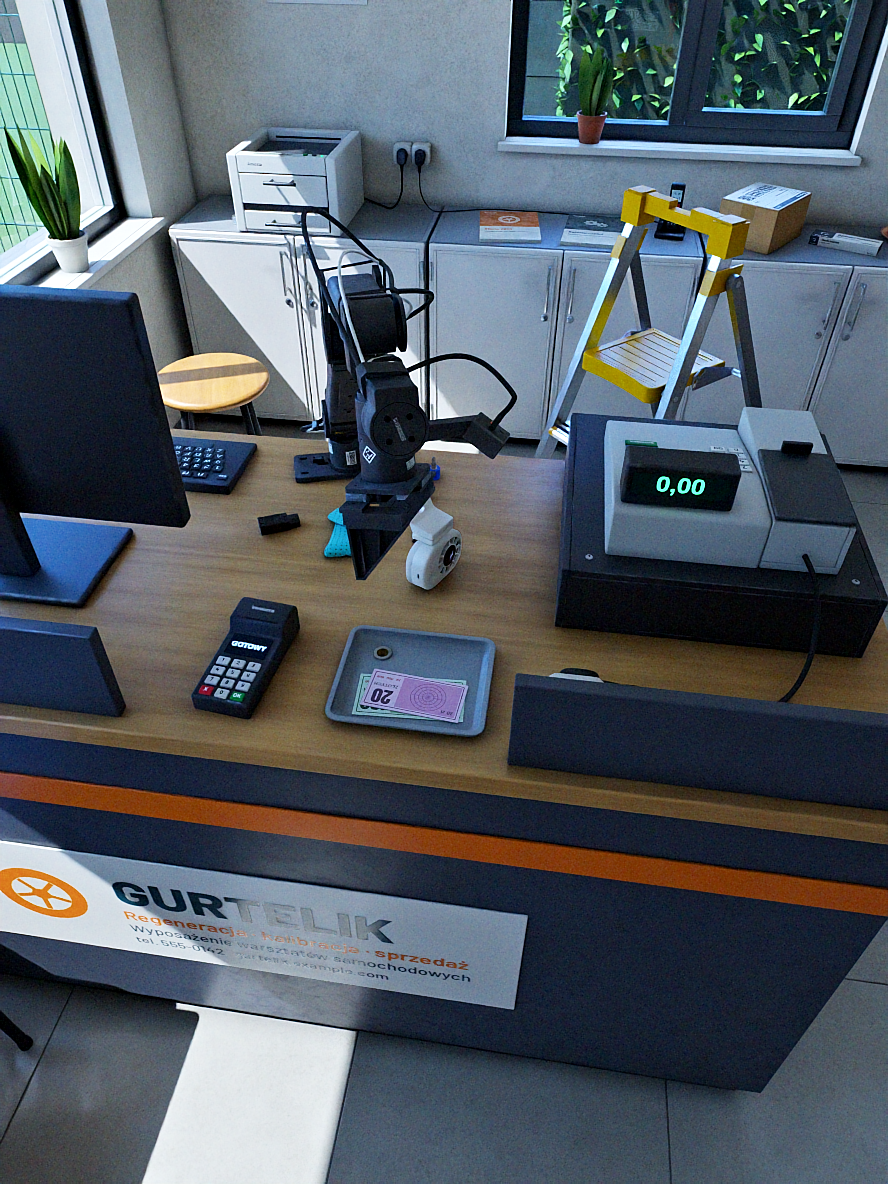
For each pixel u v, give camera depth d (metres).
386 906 1.231
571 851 1.064
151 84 2.829
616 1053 1.463
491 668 1.071
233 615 1.098
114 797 1.143
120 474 1.089
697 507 1.053
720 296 2.786
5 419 1.058
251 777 1.069
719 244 1.976
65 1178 1.461
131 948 1.466
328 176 2.730
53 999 1.691
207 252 2.948
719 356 2.921
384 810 1.073
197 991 1.560
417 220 2.996
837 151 2.870
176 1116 1.534
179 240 2.934
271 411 3.339
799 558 1.066
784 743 0.880
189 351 3.330
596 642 1.130
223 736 1.006
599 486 1.228
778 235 2.732
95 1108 1.543
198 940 1.402
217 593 1.203
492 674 1.085
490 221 2.954
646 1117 1.535
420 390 3.177
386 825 1.088
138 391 1.001
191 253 2.959
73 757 1.100
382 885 1.200
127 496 1.112
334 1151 1.493
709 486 1.030
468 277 2.869
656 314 2.857
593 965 1.264
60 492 1.125
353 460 1.414
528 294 2.877
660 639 1.135
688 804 0.940
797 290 2.737
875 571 1.082
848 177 2.880
